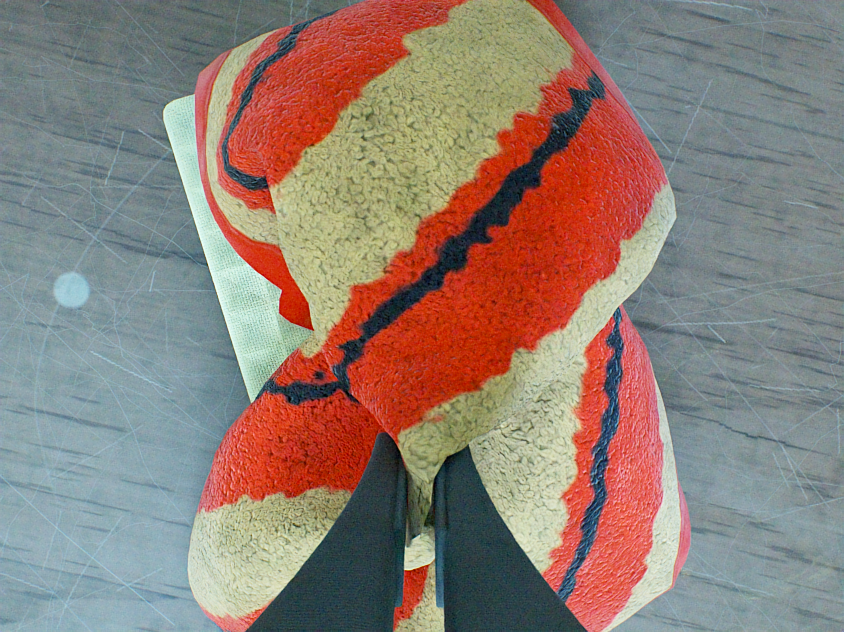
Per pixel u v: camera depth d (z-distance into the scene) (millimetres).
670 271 153
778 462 156
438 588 83
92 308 152
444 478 90
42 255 152
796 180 153
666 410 155
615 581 118
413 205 93
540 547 106
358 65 95
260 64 101
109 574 156
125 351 153
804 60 151
